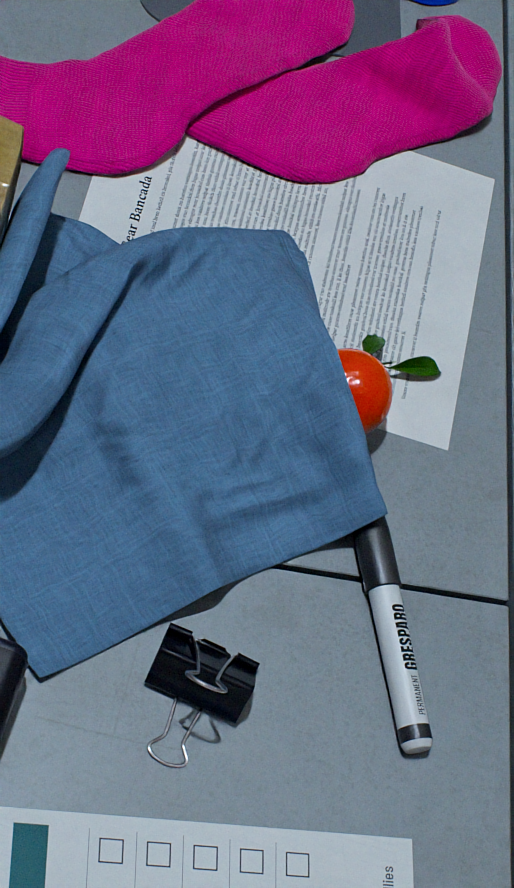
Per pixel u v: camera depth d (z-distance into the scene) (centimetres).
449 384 102.3
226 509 93.1
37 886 83.1
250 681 88.2
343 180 107.1
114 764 87.0
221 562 91.8
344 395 94.2
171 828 86.0
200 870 85.4
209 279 97.8
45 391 88.8
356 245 105.2
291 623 92.8
